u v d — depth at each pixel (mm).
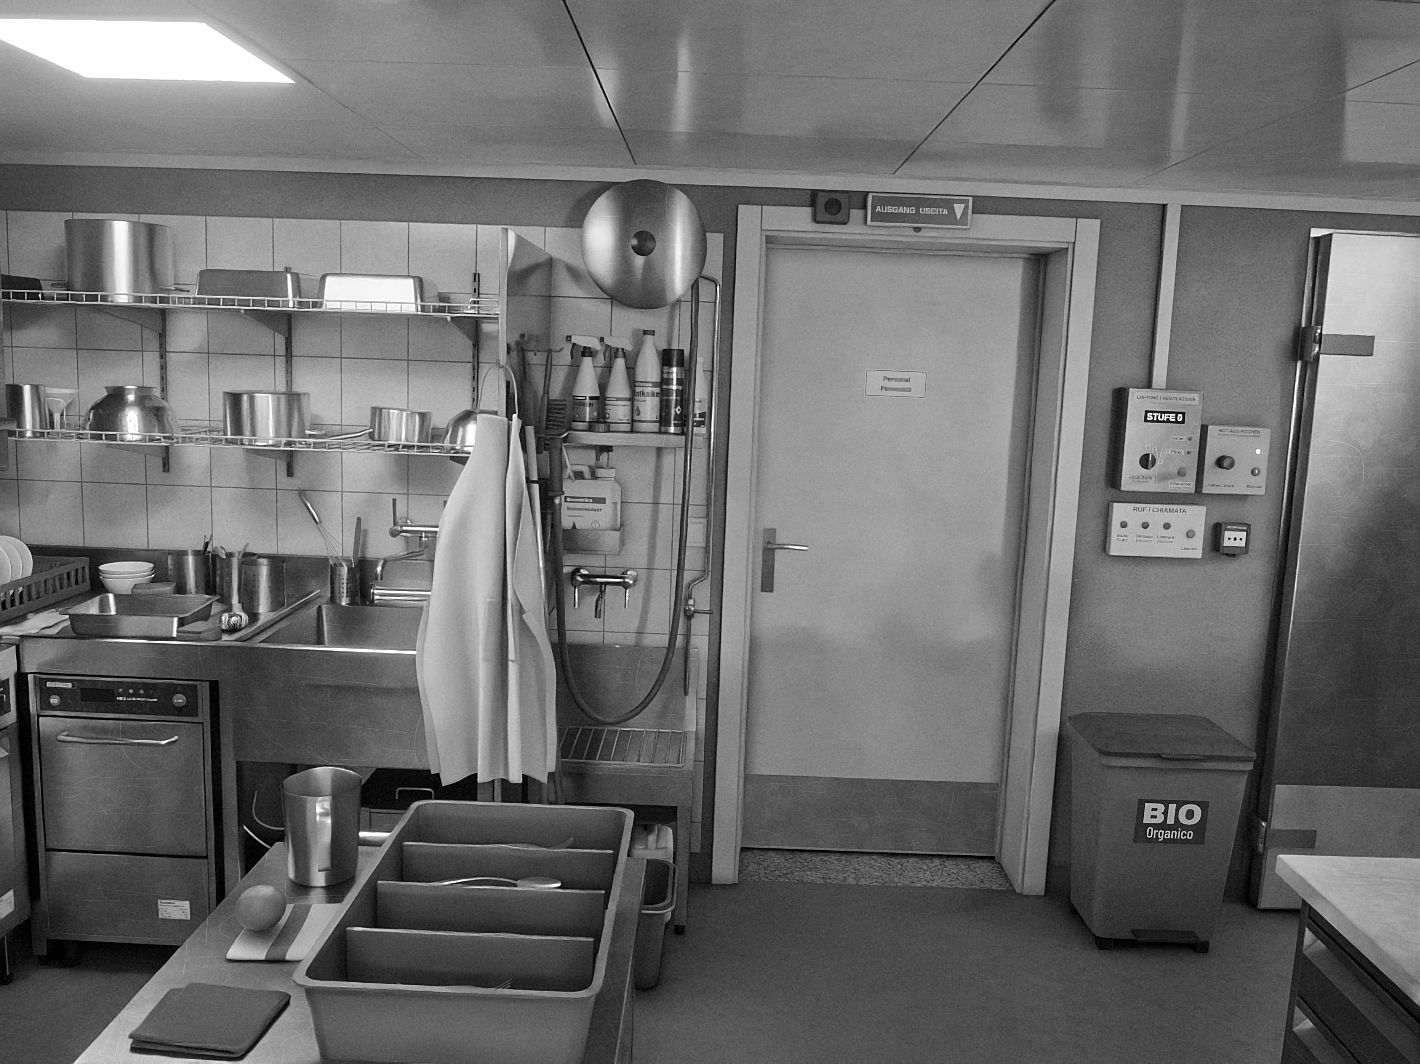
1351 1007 1644
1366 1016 1606
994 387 3706
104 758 2886
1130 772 3214
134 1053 1260
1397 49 1866
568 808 1754
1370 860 1801
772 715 3866
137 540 3531
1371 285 3309
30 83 2498
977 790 3897
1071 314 3402
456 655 2743
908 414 3720
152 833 2913
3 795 2799
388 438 3250
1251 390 3445
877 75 2199
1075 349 3416
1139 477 3394
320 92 2516
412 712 2874
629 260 3235
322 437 3206
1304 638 3459
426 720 2729
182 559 3362
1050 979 3152
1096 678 3575
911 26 1871
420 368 3450
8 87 2544
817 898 3591
